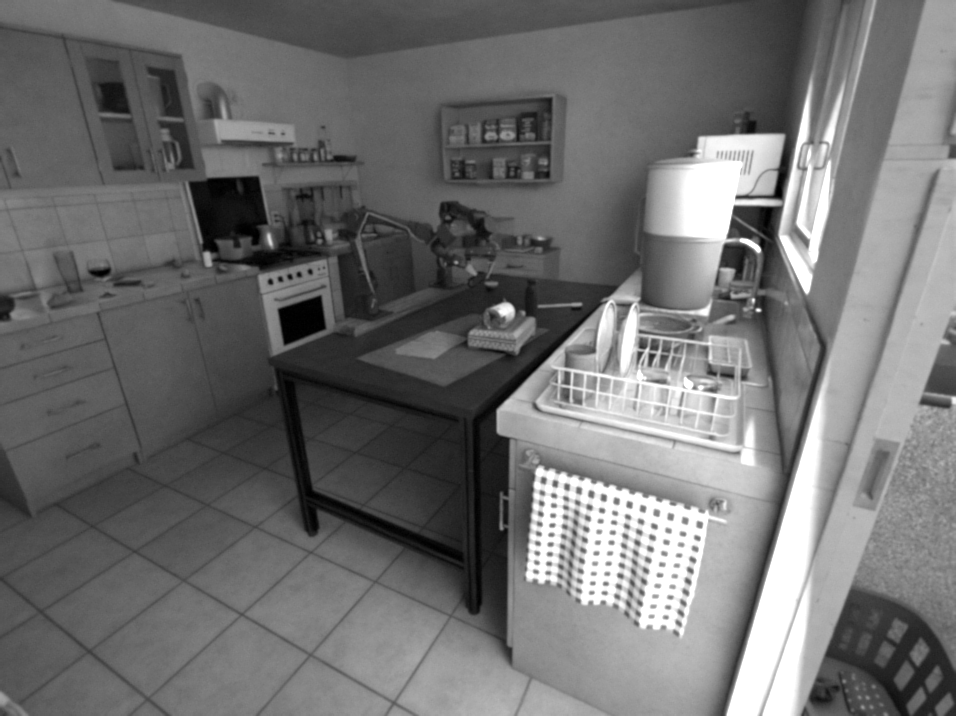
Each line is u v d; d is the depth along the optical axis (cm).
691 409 99.1
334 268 355.5
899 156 63.8
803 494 84.5
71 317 211.9
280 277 311.0
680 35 297.5
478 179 371.7
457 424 139.8
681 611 103.7
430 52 374.1
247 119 338.1
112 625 164.2
